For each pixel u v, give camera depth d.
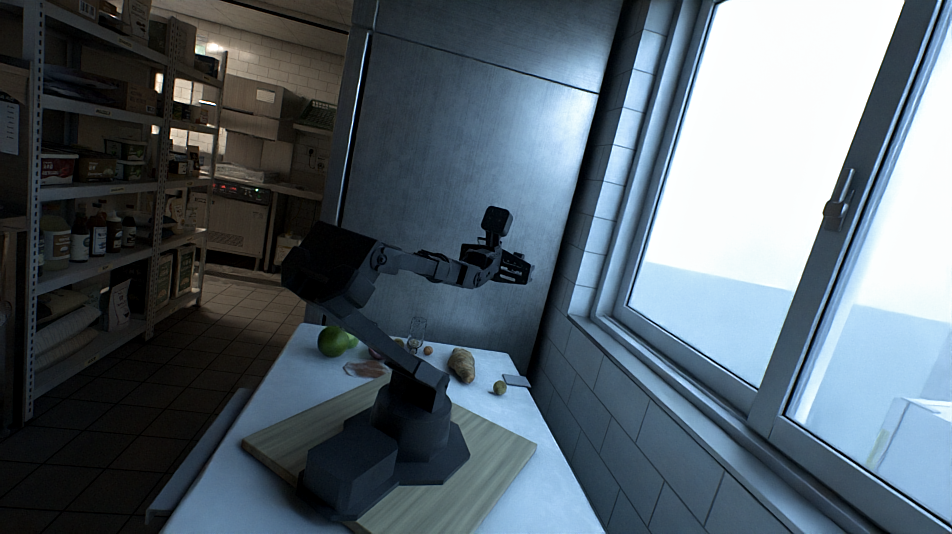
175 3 3.883
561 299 1.296
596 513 0.904
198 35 4.337
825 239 0.617
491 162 1.211
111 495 1.471
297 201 4.759
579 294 1.230
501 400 0.963
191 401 2.052
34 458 1.551
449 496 0.614
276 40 4.385
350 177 1.164
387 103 1.136
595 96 1.213
